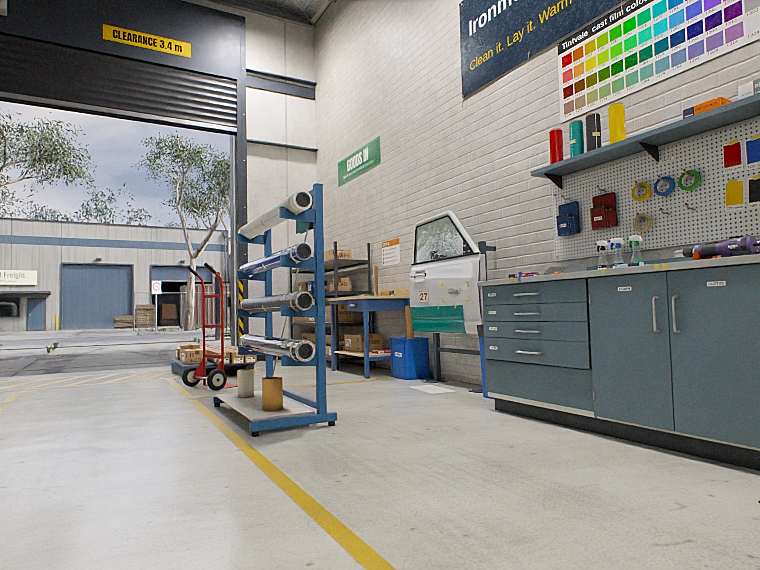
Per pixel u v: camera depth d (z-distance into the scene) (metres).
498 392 3.388
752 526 1.576
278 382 3.182
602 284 2.664
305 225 3.327
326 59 7.845
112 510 1.828
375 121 6.432
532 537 1.535
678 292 2.312
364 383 4.953
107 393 4.683
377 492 1.949
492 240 4.498
